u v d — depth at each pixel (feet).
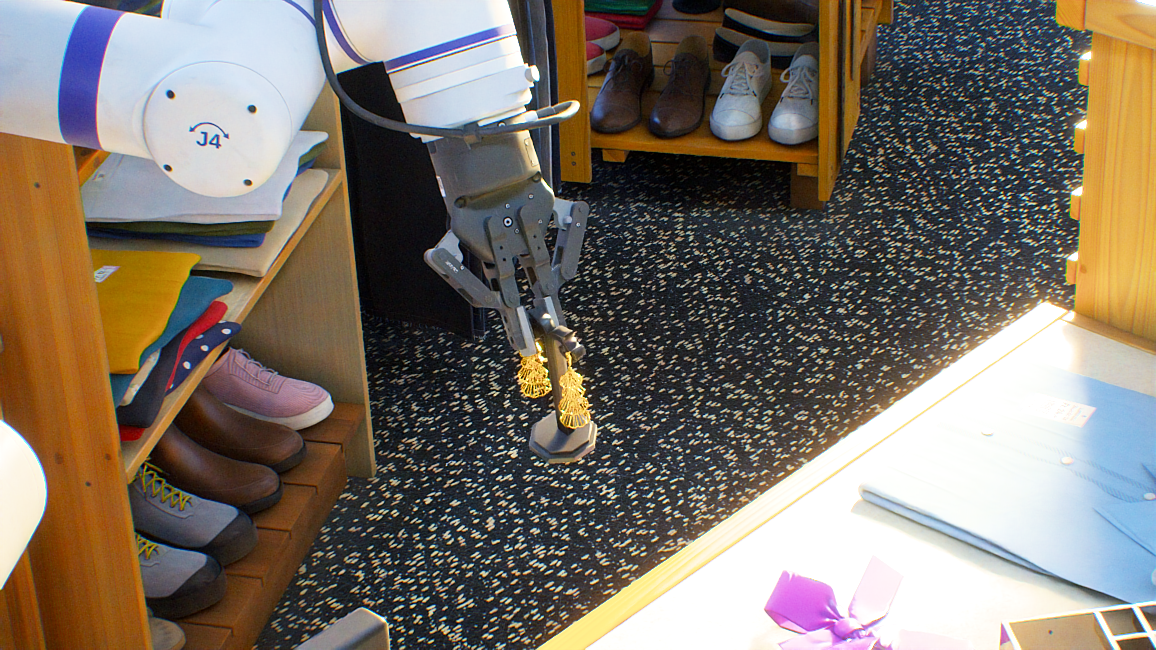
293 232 11.159
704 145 14.774
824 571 6.930
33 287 9.344
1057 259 14.342
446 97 6.058
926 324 13.798
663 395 13.300
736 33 15.759
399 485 12.691
